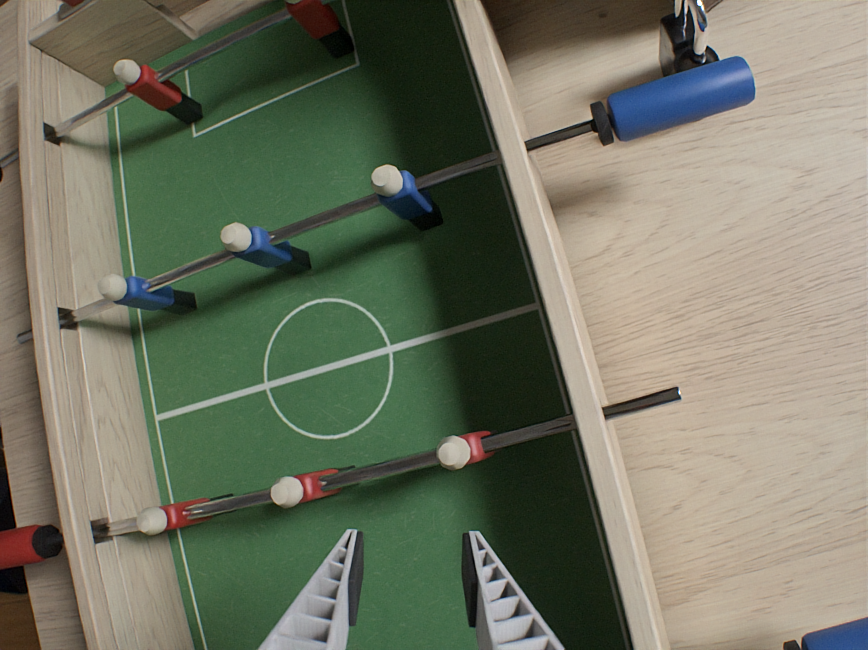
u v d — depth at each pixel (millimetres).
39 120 410
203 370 434
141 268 458
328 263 417
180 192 455
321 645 138
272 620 402
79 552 352
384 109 418
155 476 436
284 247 377
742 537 361
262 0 486
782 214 374
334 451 402
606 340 395
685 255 388
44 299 381
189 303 424
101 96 484
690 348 381
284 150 435
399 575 383
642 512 379
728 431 370
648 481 380
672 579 369
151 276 454
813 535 350
